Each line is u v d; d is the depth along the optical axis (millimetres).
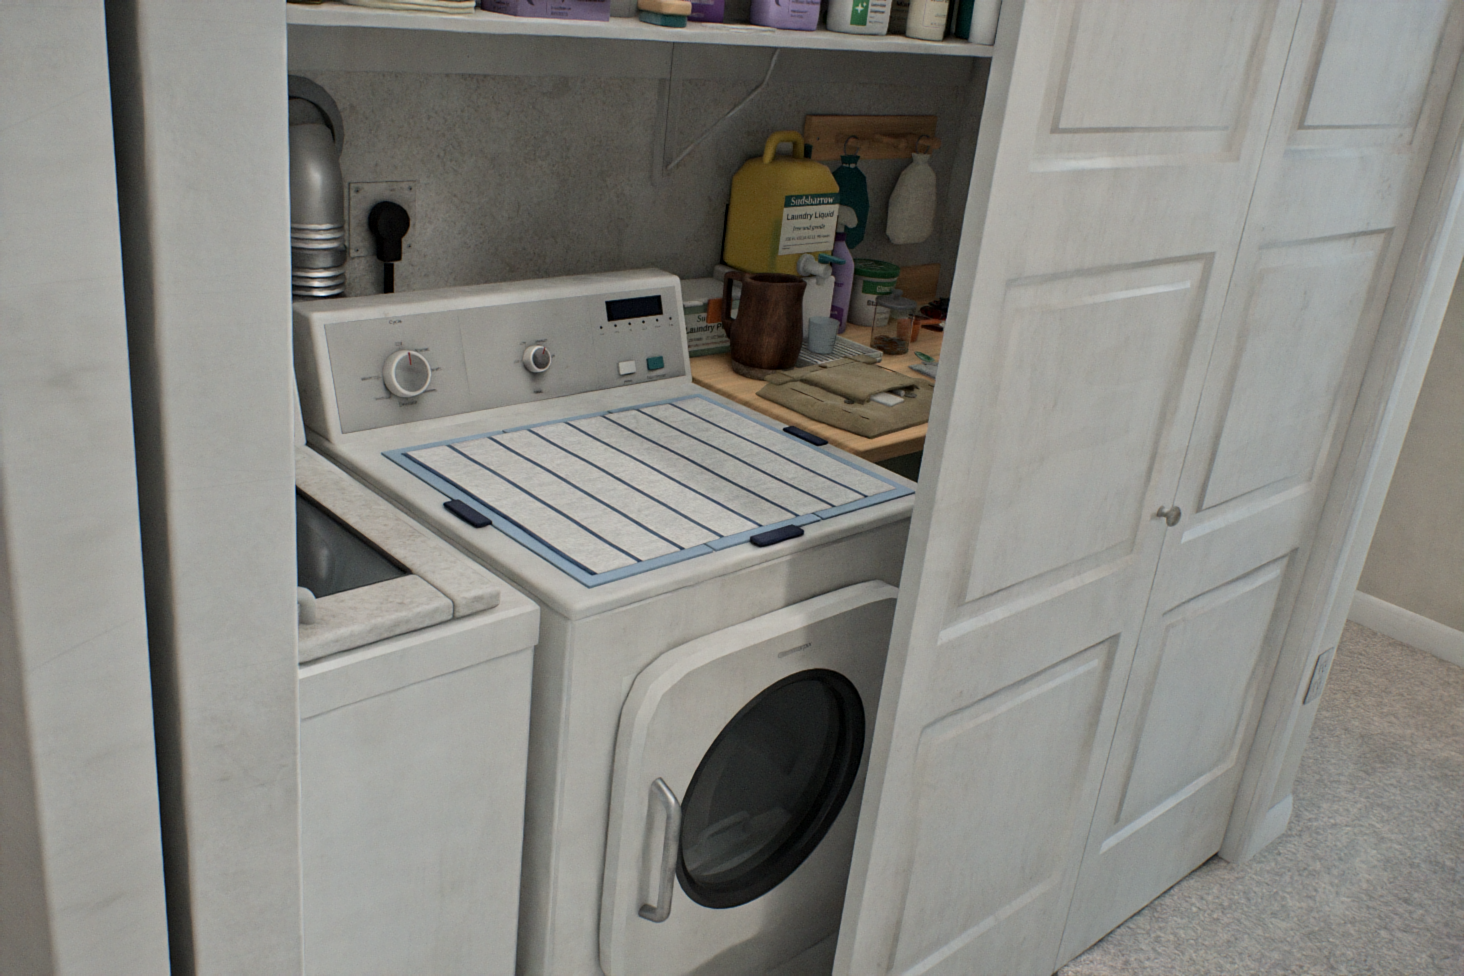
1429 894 2730
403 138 2081
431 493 1773
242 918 368
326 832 1419
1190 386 1914
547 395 2130
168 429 306
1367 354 2342
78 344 284
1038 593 1837
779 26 2274
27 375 277
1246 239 1871
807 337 2628
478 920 1632
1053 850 2191
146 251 295
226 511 321
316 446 1926
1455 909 2693
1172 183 1679
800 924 2127
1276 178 1868
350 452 1873
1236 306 1924
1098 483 1832
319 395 1886
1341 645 3759
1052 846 2167
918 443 2213
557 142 2280
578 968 1771
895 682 1667
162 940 354
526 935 1748
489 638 1480
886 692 1682
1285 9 1718
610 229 2425
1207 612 2266
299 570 1667
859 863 1779
